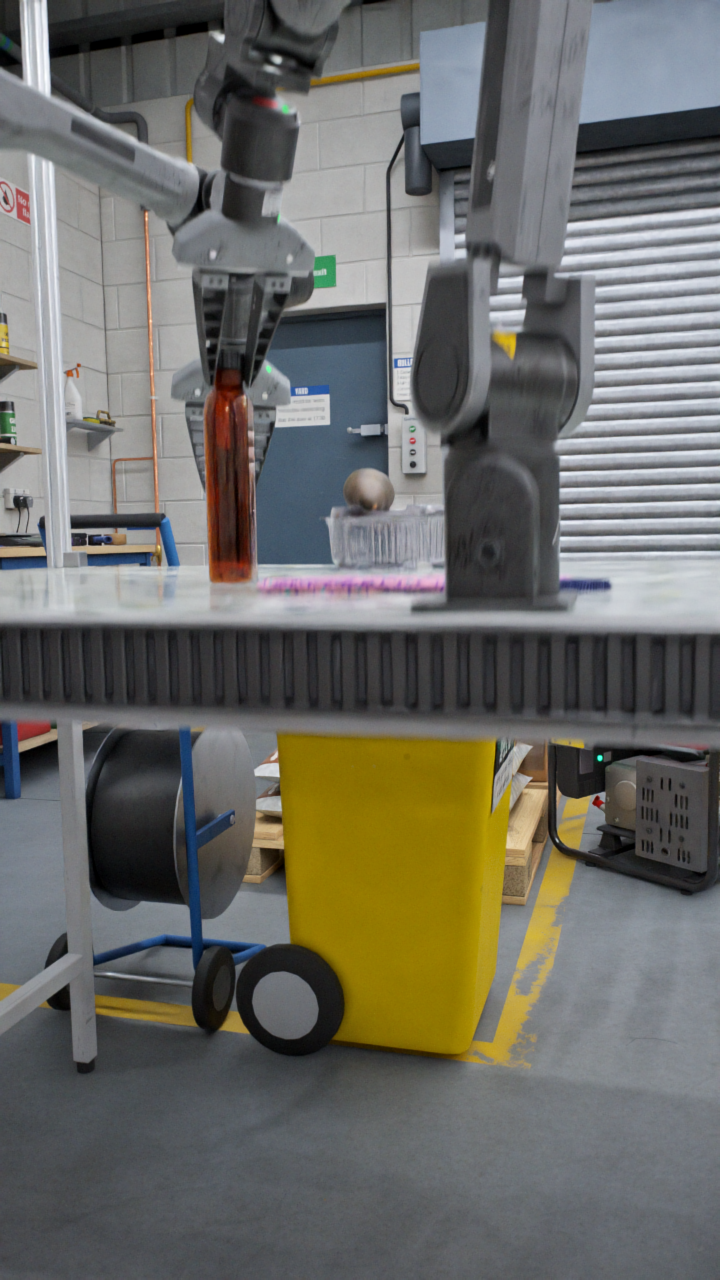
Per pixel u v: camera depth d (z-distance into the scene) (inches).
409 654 18.86
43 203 62.89
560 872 107.07
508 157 19.82
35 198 63.08
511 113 19.63
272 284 34.32
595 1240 51.19
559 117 19.88
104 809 75.72
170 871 74.76
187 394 40.30
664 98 159.21
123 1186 56.18
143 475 209.04
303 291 39.81
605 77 161.29
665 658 17.46
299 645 19.33
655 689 17.66
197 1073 67.97
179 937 89.41
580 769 109.82
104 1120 62.64
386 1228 52.36
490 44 19.89
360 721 20.80
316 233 193.71
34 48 62.00
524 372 20.66
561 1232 51.82
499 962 84.79
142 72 206.13
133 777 76.17
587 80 162.08
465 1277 48.80
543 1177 56.29
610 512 181.57
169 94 205.58
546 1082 66.06
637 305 176.78
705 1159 57.64
